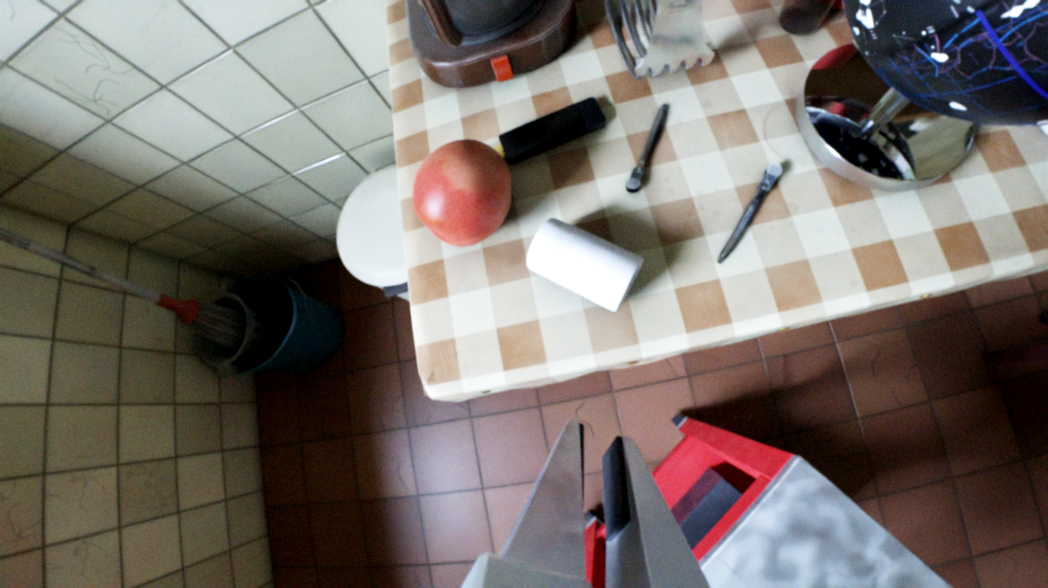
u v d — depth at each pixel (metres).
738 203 0.291
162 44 0.466
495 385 0.308
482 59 0.331
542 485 0.095
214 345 1.038
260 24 0.482
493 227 0.294
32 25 0.384
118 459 0.791
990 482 0.748
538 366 0.302
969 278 0.240
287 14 0.479
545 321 0.307
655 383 0.986
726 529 0.373
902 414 0.829
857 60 0.272
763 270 0.277
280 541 1.132
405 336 1.168
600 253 0.263
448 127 0.366
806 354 0.912
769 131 0.296
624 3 0.341
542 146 0.329
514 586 0.066
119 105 0.535
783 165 0.288
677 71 0.324
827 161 0.275
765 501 0.351
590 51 0.348
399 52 0.404
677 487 0.732
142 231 0.878
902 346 0.858
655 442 0.957
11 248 0.660
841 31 0.297
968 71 0.142
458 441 1.070
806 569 0.329
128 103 0.537
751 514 0.352
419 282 0.339
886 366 0.859
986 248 0.240
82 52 0.438
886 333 0.873
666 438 0.952
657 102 0.323
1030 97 0.133
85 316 0.785
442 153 0.268
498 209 0.283
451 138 0.362
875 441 0.833
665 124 0.317
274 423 1.218
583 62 0.347
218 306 0.976
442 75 0.351
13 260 0.661
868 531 0.323
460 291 0.328
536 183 0.333
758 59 0.310
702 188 0.299
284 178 0.826
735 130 0.302
